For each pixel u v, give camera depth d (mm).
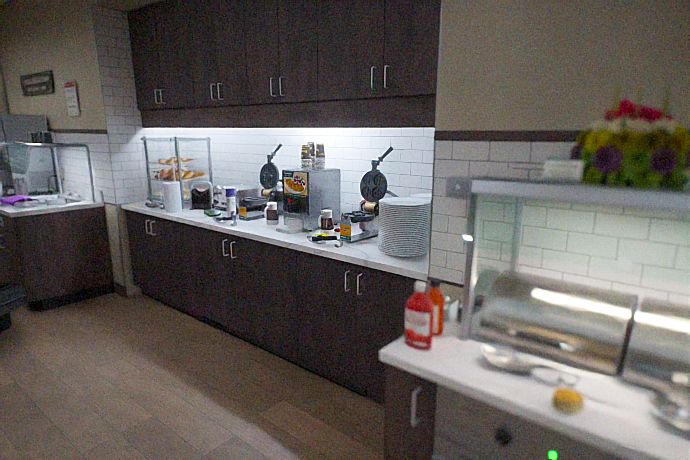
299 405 2499
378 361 2367
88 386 2695
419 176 2727
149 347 3168
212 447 2175
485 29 1649
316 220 2886
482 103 1703
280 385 2694
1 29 4910
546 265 1658
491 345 1289
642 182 1097
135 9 3663
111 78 3728
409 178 2775
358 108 2440
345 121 2513
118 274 4137
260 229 2941
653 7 1335
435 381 1219
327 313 2552
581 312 1268
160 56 3542
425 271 2070
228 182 3974
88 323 3563
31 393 2631
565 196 1124
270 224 3068
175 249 3530
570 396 1047
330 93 2515
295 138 3345
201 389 2656
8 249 3821
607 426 997
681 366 1102
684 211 978
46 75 4310
